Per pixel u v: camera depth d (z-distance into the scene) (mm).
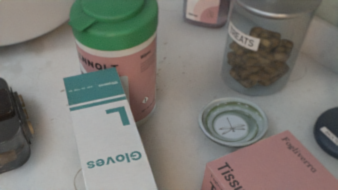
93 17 449
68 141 577
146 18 450
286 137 458
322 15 598
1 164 536
